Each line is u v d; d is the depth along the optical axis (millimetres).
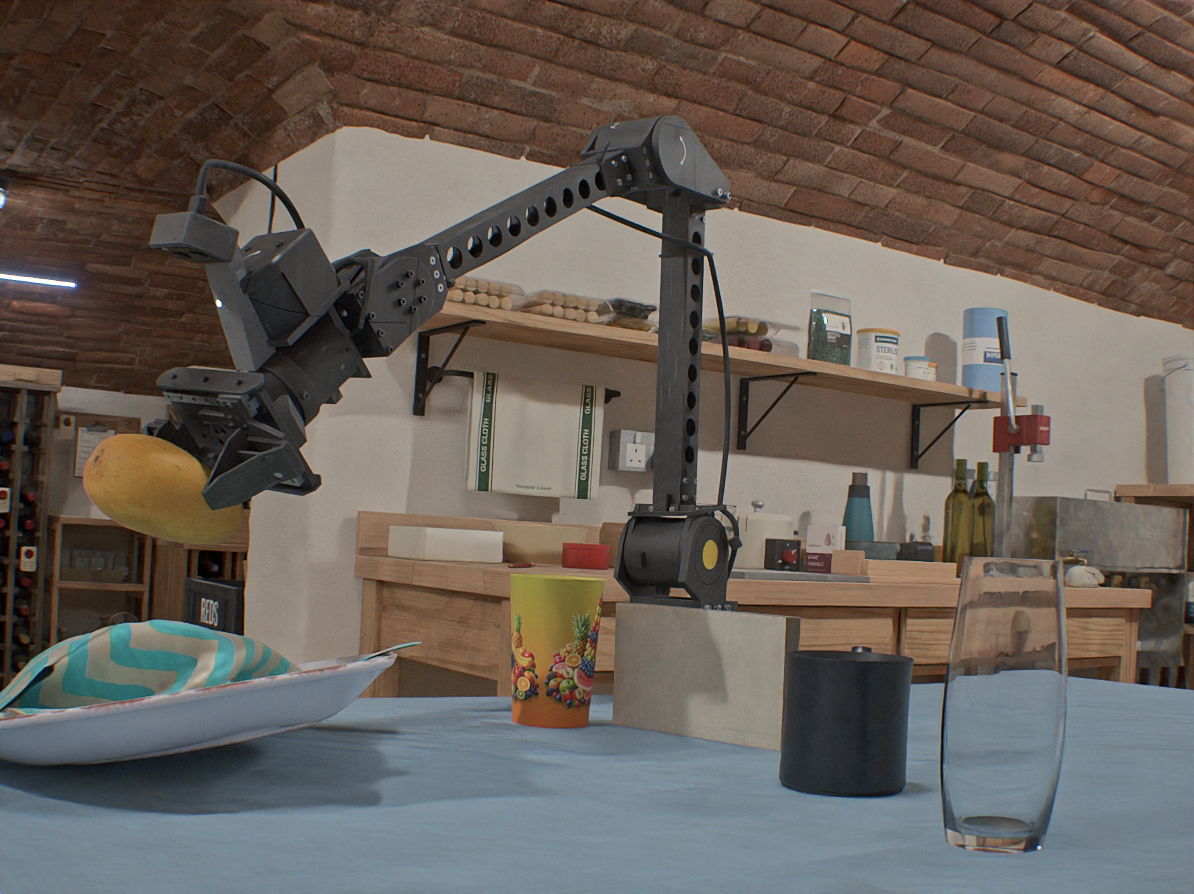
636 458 2916
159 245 847
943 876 643
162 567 4884
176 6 2380
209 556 4808
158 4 2370
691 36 2676
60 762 694
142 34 2509
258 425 852
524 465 2729
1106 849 706
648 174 1245
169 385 894
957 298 3588
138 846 601
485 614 2198
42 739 667
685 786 873
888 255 3440
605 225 2936
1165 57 3014
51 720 650
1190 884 622
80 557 5019
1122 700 1509
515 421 2694
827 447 3304
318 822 693
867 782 855
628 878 619
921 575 2693
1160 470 4154
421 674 2666
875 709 860
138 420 5189
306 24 2382
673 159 1264
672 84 2774
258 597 2723
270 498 2699
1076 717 1332
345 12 2390
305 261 904
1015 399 3193
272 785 782
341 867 602
